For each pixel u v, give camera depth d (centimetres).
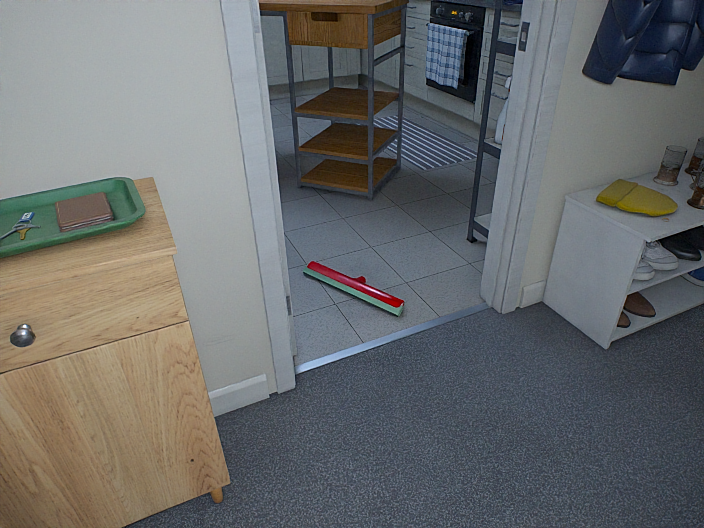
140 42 97.7
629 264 156.8
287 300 160.7
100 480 102.7
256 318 143.2
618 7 130.2
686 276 200.4
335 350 177.0
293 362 164.1
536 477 133.6
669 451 139.5
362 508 127.3
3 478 92.4
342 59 467.1
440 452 140.8
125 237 86.7
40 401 87.9
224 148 115.1
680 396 156.0
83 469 99.4
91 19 92.5
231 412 154.4
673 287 196.8
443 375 165.7
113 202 97.8
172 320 91.4
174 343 94.1
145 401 97.8
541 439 143.7
